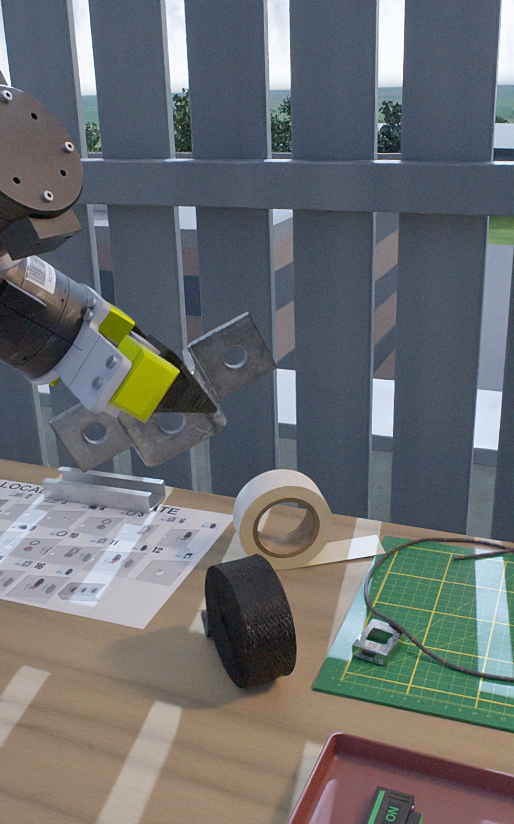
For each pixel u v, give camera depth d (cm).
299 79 89.3
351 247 93.8
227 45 90.9
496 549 82.6
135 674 67.0
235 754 58.7
